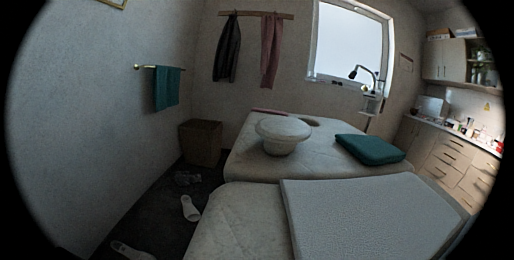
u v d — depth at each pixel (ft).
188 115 4.304
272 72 3.768
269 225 0.461
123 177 1.706
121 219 1.316
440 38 1.504
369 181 0.698
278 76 3.947
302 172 0.893
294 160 1.048
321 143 1.412
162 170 3.018
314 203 0.558
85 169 0.959
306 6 3.003
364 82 4.027
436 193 0.362
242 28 3.465
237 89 4.168
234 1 3.090
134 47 1.596
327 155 1.152
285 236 0.399
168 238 1.459
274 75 3.747
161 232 1.538
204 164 3.945
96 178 1.120
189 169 3.732
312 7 3.224
